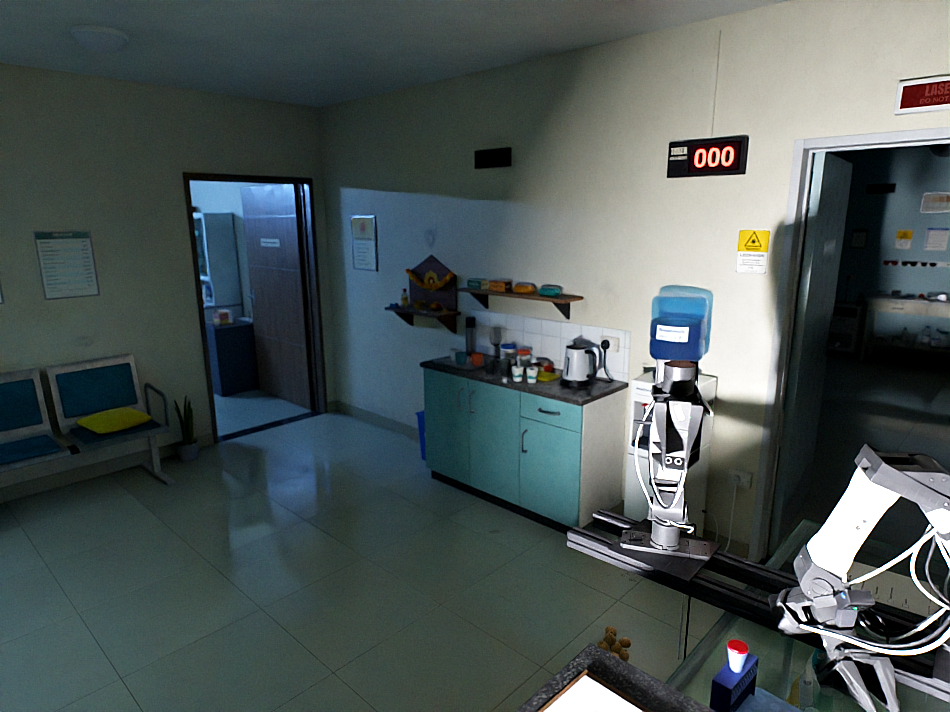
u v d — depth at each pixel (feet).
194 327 15.326
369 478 13.983
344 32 10.001
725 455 10.495
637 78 10.407
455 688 7.775
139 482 13.868
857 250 25.310
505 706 7.486
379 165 15.496
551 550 10.939
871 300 23.895
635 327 11.262
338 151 16.580
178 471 14.448
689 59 9.758
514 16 9.251
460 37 10.324
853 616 3.430
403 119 14.587
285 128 16.254
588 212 11.525
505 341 13.510
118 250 13.820
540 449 11.313
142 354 14.535
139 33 10.000
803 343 9.974
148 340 14.583
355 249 16.791
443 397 12.957
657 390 3.971
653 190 10.558
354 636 8.745
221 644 8.605
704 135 9.802
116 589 9.895
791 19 8.692
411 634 8.777
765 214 9.377
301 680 7.929
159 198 14.273
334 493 13.243
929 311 22.669
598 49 10.809
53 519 12.203
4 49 10.924
